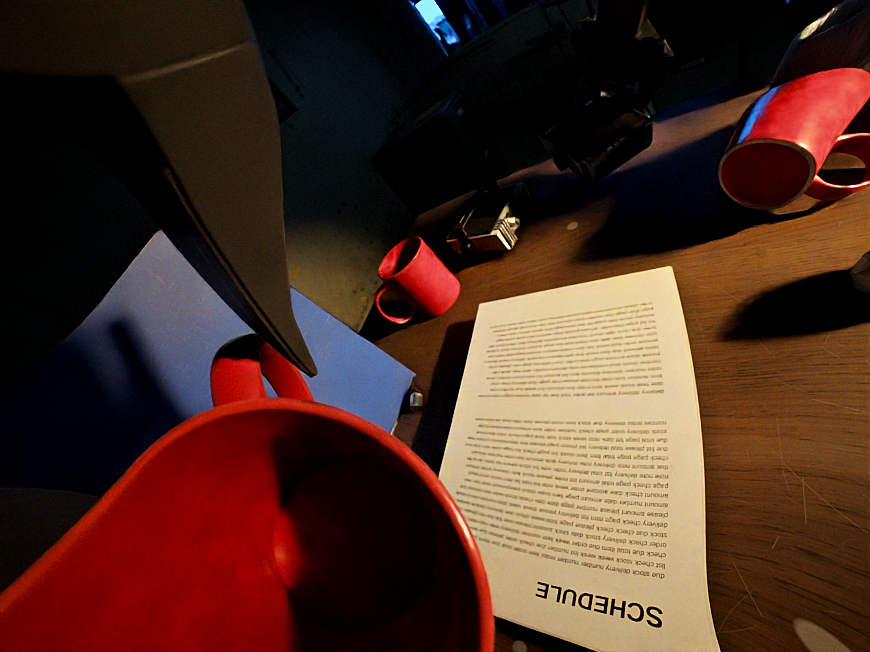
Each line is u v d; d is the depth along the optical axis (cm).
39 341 65.8
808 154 17.3
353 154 179.5
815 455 13.3
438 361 38.9
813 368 15.4
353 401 32.1
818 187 18.9
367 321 56.6
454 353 38.1
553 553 17.8
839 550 11.5
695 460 16.0
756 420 16.3
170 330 19.2
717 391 19.1
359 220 179.6
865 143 19.3
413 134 166.1
